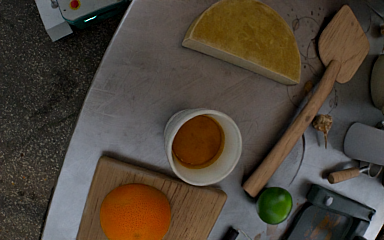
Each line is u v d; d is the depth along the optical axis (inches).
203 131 7.70
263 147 10.13
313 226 12.39
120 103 8.02
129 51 7.74
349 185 12.97
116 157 8.35
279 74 8.33
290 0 9.12
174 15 7.92
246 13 7.50
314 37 9.86
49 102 38.39
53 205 7.95
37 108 37.88
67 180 7.96
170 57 8.20
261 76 9.40
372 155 10.02
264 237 11.43
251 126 9.72
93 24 37.97
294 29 9.44
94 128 7.91
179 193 8.59
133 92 8.07
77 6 29.21
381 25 11.04
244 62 8.09
